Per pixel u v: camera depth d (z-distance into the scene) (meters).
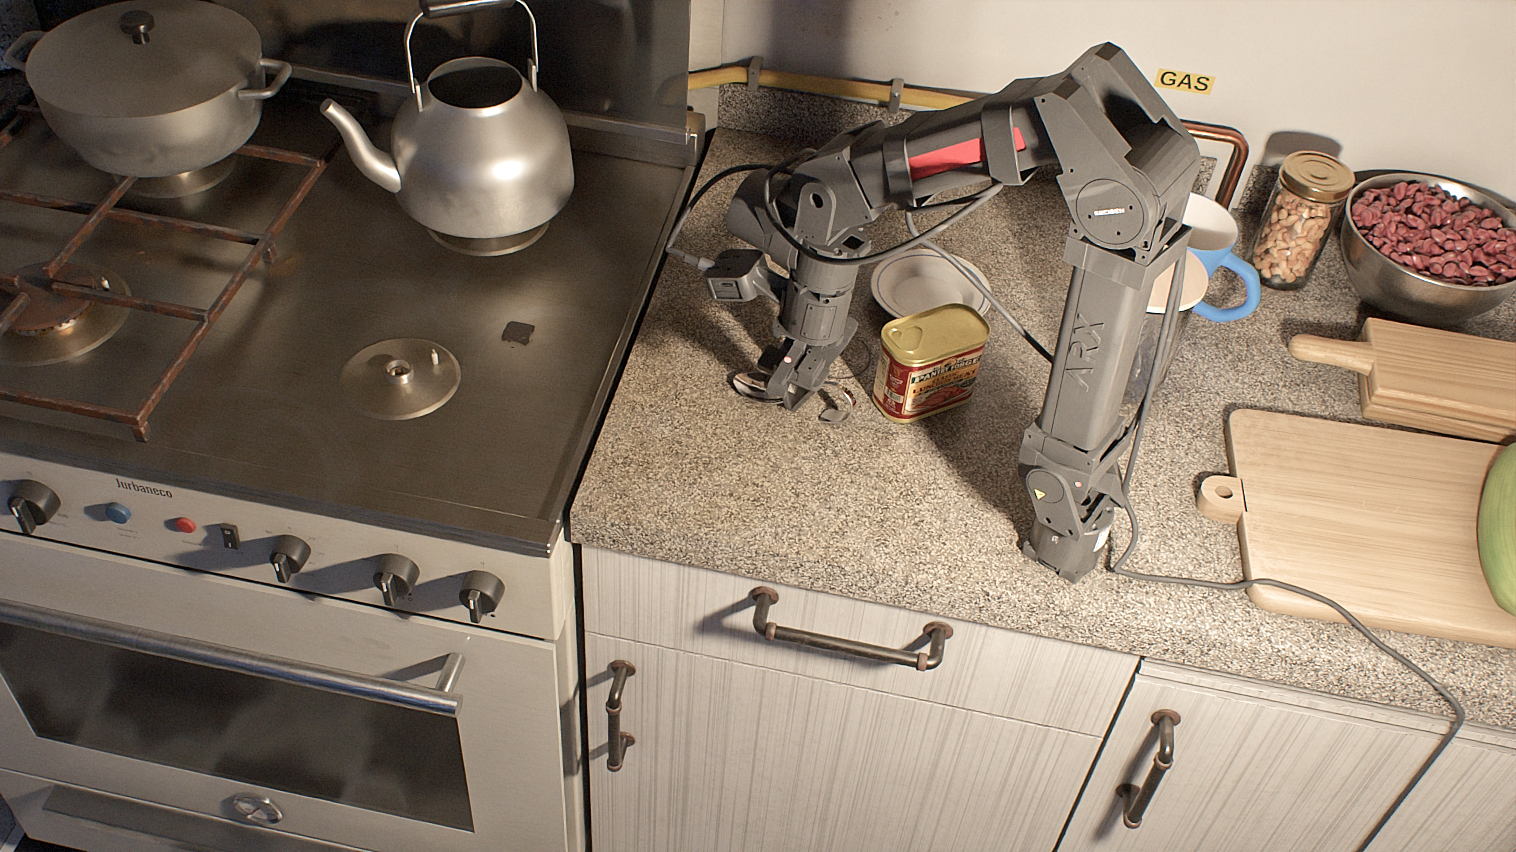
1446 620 1.149
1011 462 1.270
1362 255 1.402
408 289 1.409
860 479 1.243
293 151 1.559
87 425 1.253
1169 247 0.964
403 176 1.391
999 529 1.212
